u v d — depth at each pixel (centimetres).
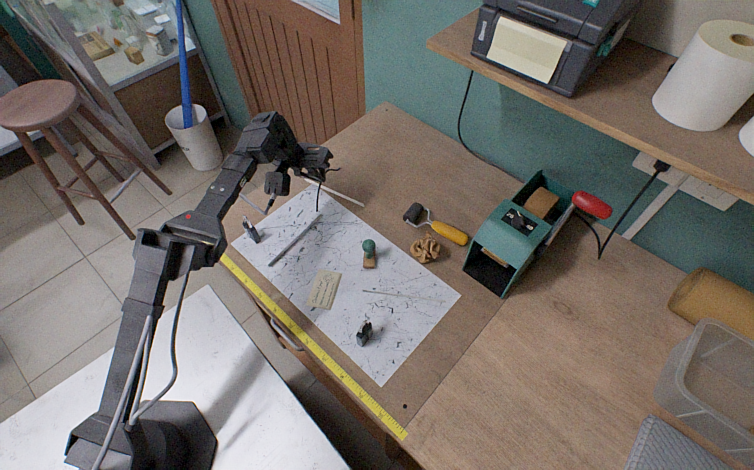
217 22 167.2
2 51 276.6
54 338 158.7
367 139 111.1
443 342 77.6
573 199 64.7
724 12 57.6
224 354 74.6
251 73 178.5
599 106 57.1
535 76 57.5
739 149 52.2
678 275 86.8
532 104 88.5
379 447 137.4
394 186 101.0
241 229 92.8
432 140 111.1
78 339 158.5
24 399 145.3
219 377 72.1
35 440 66.0
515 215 73.3
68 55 185.6
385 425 68.9
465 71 95.5
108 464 52.1
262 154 68.5
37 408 68.8
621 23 56.4
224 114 224.6
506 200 77.3
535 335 78.6
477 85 95.6
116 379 52.8
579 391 72.5
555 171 95.5
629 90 59.4
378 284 84.7
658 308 82.2
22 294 169.6
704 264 84.0
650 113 56.3
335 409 144.4
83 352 155.6
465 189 100.7
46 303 167.4
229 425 67.6
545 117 88.3
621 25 57.2
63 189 170.5
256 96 189.9
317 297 82.8
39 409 68.8
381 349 76.6
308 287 84.1
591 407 70.9
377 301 82.4
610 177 86.5
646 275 86.7
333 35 121.2
